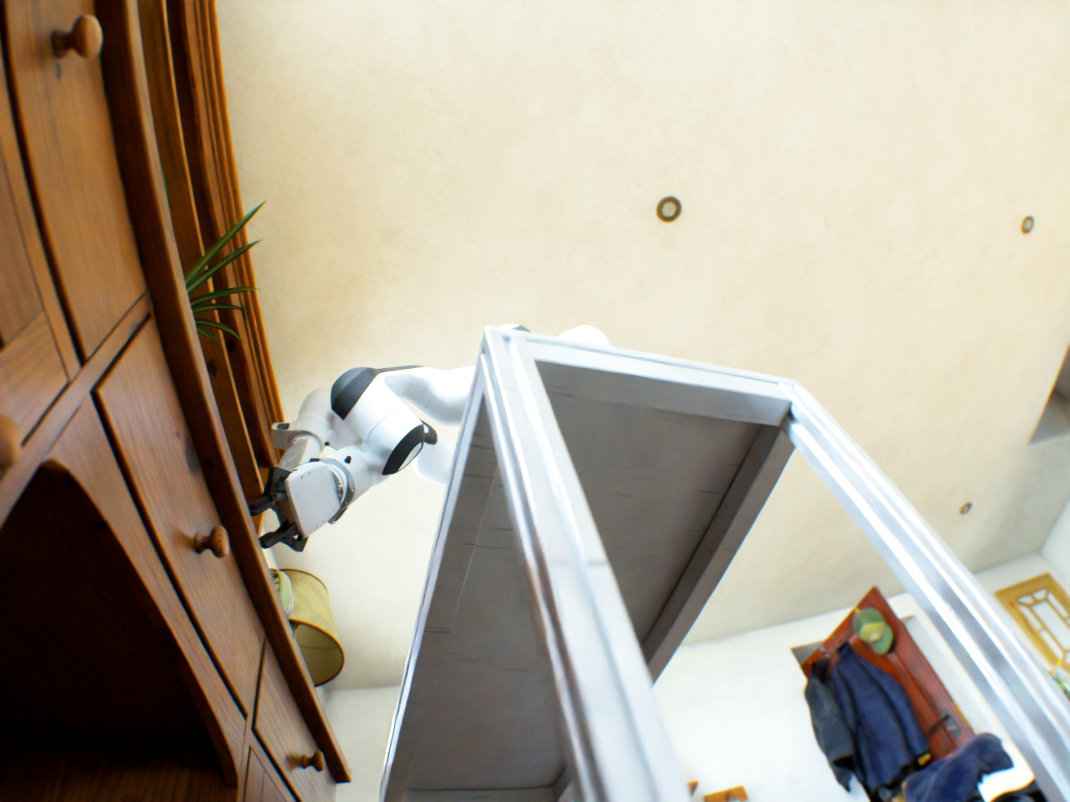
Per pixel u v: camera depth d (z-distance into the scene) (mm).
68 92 409
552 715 1022
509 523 762
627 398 645
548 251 2110
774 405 683
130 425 529
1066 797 294
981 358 2706
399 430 1045
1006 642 393
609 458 733
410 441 1053
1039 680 364
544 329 2265
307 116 1748
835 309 2414
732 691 3202
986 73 1935
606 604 350
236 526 778
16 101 341
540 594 378
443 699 946
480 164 1918
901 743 2389
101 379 488
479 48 1726
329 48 1653
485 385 596
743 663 3353
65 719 664
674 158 1997
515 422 493
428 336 2207
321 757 949
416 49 1699
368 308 2115
